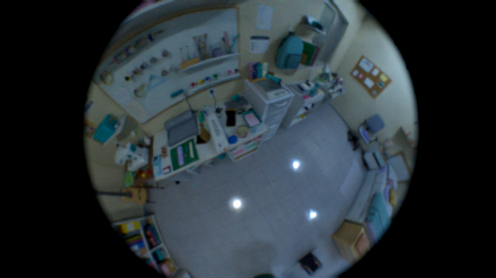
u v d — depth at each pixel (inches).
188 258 18.02
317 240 26.78
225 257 23.29
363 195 31.77
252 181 49.95
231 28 16.21
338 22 19.70
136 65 9.36
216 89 33.38
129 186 15.60
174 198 39.02
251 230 34.78
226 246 27.91
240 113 35.36
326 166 53.79
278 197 45.26
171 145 26.62
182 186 44.10
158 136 28.97
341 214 33.40
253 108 39.44
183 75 21.06
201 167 51.82
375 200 18.71
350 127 70.88
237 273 16.63
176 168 23.93
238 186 48.13
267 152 58.95
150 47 9.08
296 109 49.68
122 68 6.79
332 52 41.24
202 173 50.06
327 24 21.50
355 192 39.54
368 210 18.65
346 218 29.22
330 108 85.51
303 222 35.73
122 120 13.28
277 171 53.13
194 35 13.59
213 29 14.55
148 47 8.72
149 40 7.71
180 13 7.44
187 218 34.12
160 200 35.68
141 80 12.94
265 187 48.34
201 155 27.15
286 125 65.06
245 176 51.24
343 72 55.40
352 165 52.01
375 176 32.78
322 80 55.12
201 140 28.28
